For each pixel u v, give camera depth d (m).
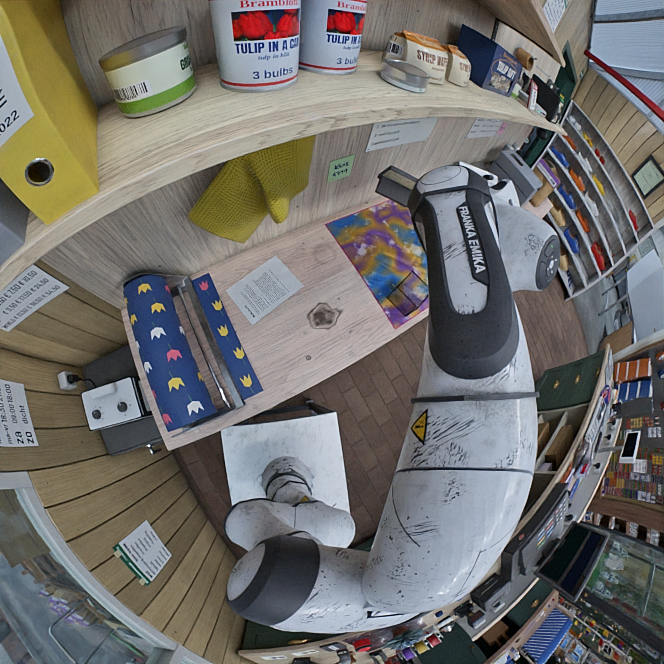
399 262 0.713
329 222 0.765
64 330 0.621
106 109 0.212
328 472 0.671
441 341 0.131
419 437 0.128
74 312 0.584
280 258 0.719
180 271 0.663
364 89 0.207
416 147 0.624
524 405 0.090
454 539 0.060
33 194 0.116
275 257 0.719
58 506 0.354
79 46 0.119
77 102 0.139
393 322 0.646
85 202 0.150
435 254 0.169
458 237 0.161
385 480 1.198
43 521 0.245
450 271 0.151
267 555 0.117
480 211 0.161
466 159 0.821
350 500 1.162
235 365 0.582
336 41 0.178
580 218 1.122
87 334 0.713
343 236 0.745
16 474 0.279
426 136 0.586
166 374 0.456
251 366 0.581
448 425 0.114
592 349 1.329
